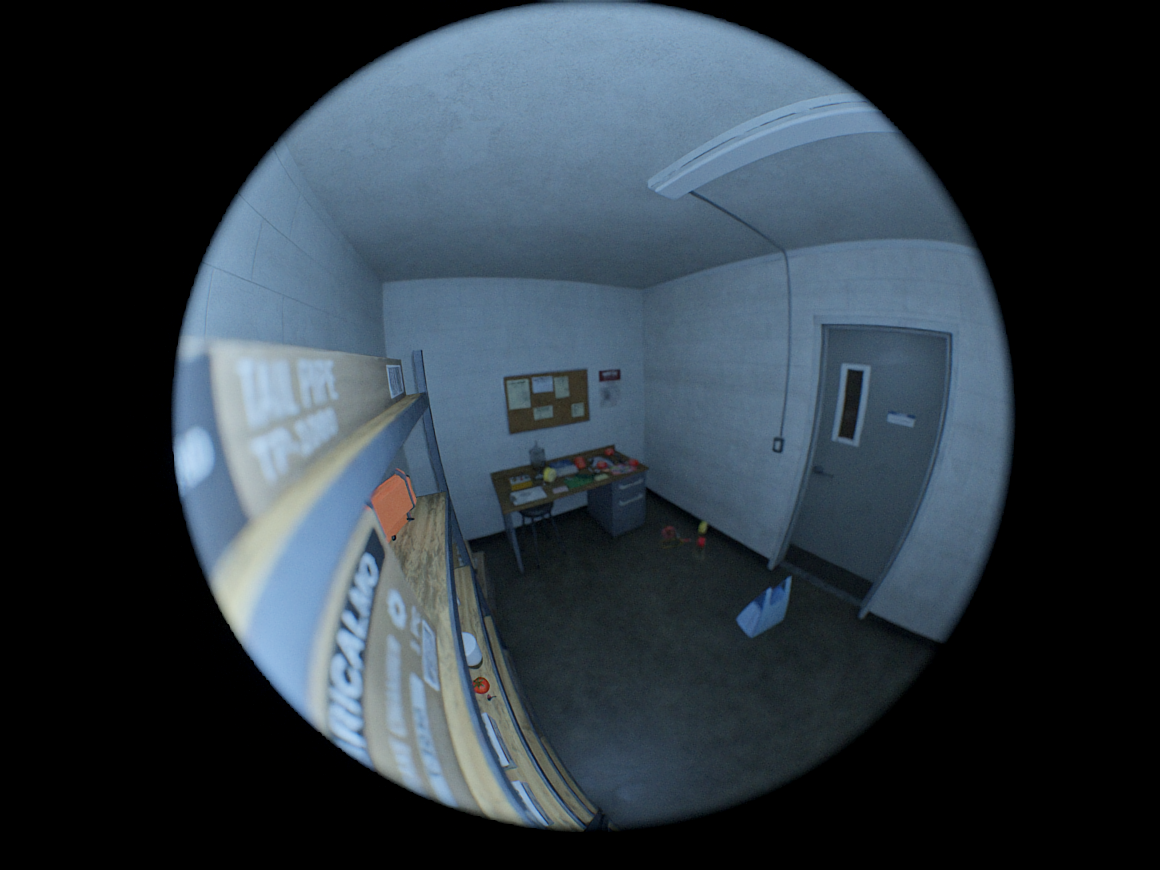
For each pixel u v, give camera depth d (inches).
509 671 33.09
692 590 71.17
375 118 10.55
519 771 9.78
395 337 70.00
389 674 6.20
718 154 22.42
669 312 100.75
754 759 16.28
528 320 90.86
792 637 45.69
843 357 52.97
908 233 22.57
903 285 30.37
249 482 3.38
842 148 13.51
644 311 113.88
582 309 100.32
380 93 7.14
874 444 47.65
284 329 18.61
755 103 12.90
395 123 13.00
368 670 5.06
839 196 24.68
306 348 24.55
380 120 11.30
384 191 25.16
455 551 65.05
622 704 38.51
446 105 13.45
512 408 93.79
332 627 4.64
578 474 96.83
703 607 64.02
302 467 6.59
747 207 38.10
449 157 22.97
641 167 30.19
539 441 102.54
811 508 65.63
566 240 58.10
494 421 92.12
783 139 15.73
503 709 17.50
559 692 42.04
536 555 84.47
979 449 16.36
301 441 6.82
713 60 8.17
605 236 56.77
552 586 77.13
